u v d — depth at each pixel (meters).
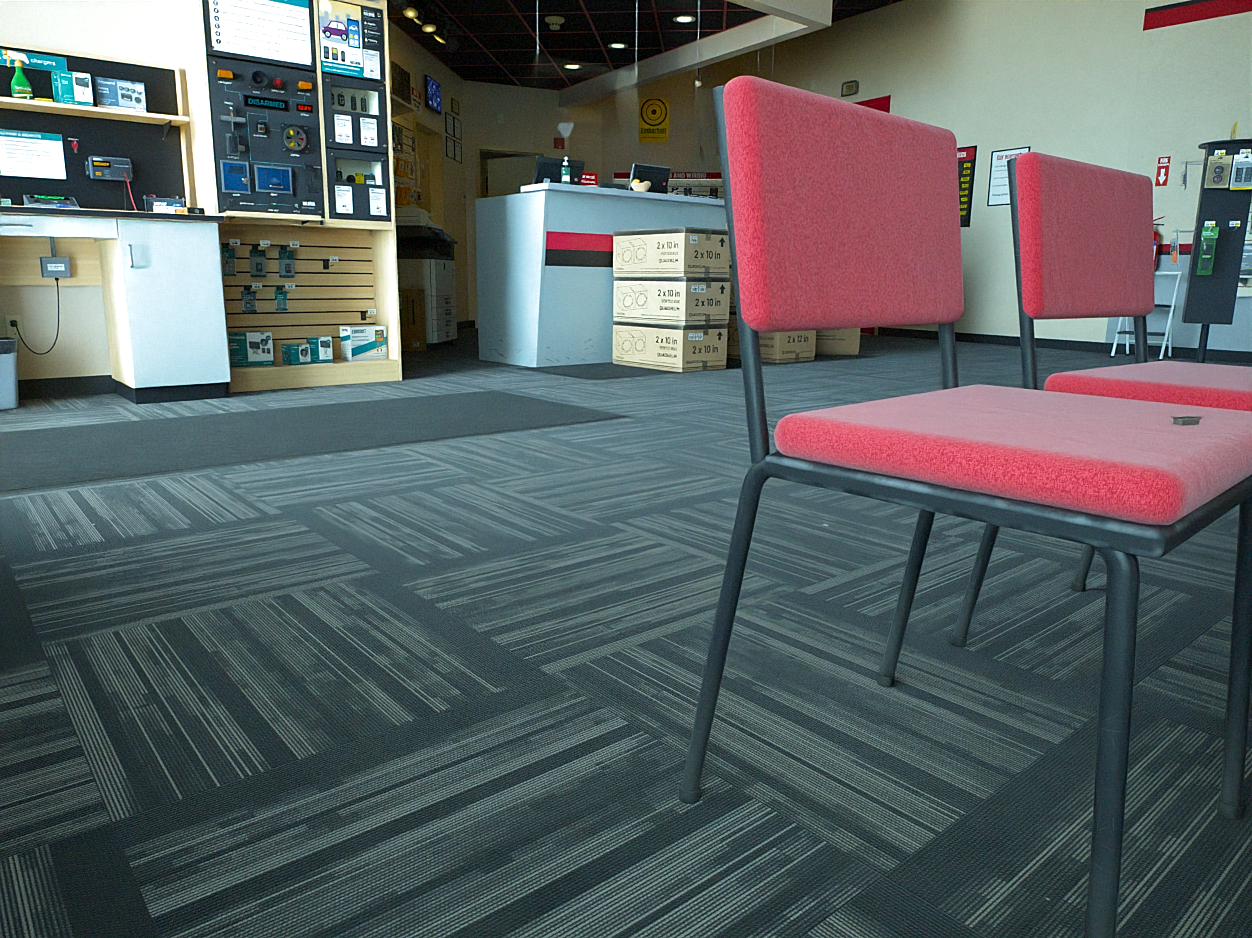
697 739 0.998
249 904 0.845
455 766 1.094
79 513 2.229
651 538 2.076
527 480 2.659
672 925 0.827
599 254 6.135
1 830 0.949
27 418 3.698
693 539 2.072
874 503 2.430
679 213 6.510
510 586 1.740
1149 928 0.825
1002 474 0.699
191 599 1.646
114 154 4.300
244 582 1.742
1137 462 0.644
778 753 1.134
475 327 10.799
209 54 4.513
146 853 0.917
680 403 4.368
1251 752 1.141
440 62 9.288
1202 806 1.021
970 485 0.724
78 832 0.949
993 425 0.805
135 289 3.987
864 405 0.926
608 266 6.216
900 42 9.605
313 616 1.572
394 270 5.063
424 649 1.439
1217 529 2.205
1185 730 1.198
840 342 7.353
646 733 1.181
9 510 2.249
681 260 5.653
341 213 4.805
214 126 4.314
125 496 2.407
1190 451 0.689
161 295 4.062
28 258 4.134
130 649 1.421
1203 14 7.125
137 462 2.825
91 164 4.203
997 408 0.917
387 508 2.317
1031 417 0.857
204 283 4.174
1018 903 0.859
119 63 4.245
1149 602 1.688
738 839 0.957
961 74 9.017
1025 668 1.392
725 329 5.989
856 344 7.354
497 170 11.226
